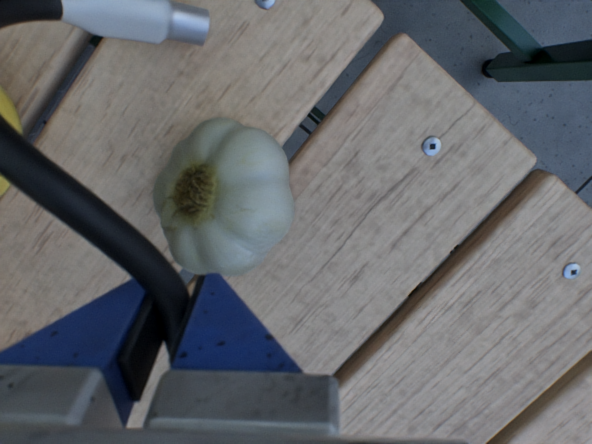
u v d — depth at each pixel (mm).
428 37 829
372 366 190
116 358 86
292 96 160
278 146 140
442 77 158
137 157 165
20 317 182
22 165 78
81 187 83
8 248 174
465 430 200
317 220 172
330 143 164
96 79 157
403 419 198
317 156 166
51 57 155
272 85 159
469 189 170
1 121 81
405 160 166
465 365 191
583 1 814
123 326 91
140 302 97
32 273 177
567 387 196
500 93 857
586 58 538
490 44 833
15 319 183
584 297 182
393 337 187
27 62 156
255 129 138
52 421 70
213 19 153
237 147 133
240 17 152
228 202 131
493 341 187
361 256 177
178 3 140
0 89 140
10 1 108
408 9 815
